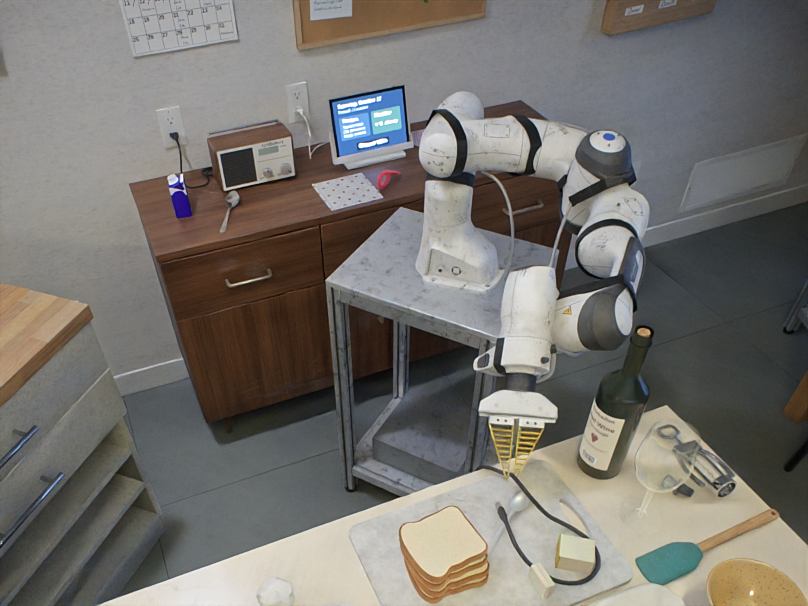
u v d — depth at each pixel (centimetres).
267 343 225.1
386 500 233.5
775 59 283.4
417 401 229.3
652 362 275.5
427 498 119.1
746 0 259.6
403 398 230.5
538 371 113.6
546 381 270.0
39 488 160.2
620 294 113.7
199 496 237.0
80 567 186.7
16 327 152.8
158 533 224.9
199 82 205.4
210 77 205.7
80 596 197.3
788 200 345.3
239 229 197.5
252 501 234.9
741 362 274.0
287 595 103.9
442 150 142.2
